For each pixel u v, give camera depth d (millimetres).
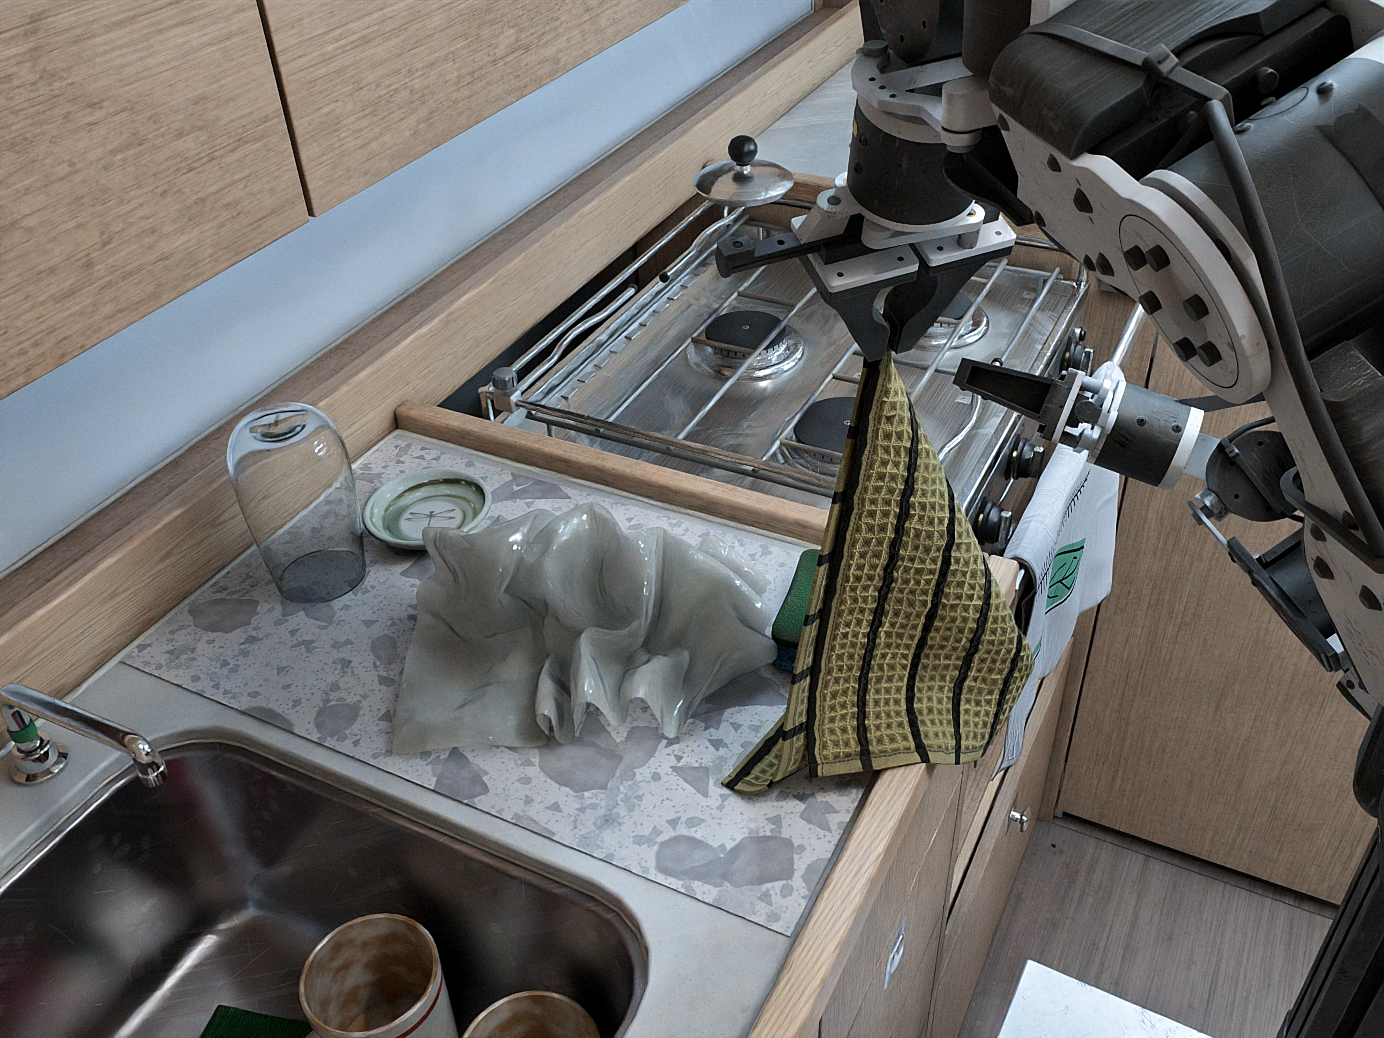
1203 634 1506
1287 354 265
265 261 1016
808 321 1283
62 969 762
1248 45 308
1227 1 310
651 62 1493
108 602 829
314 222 1054
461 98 910
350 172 825
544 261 1204
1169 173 282
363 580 899
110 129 655
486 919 748
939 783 885
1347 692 707
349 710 796
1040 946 1655
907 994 1021
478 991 798
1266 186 268
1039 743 1525
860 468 646
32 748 754
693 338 1192
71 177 642
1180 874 1737
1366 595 308
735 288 1348
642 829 712
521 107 1279
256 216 761
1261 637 1471
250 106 736
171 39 675
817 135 1567
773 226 1403
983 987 1611
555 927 716
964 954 1352
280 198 775
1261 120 280
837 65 1759
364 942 778
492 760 758
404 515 945
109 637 838
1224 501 761
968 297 1312
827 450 1033
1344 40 305
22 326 638
